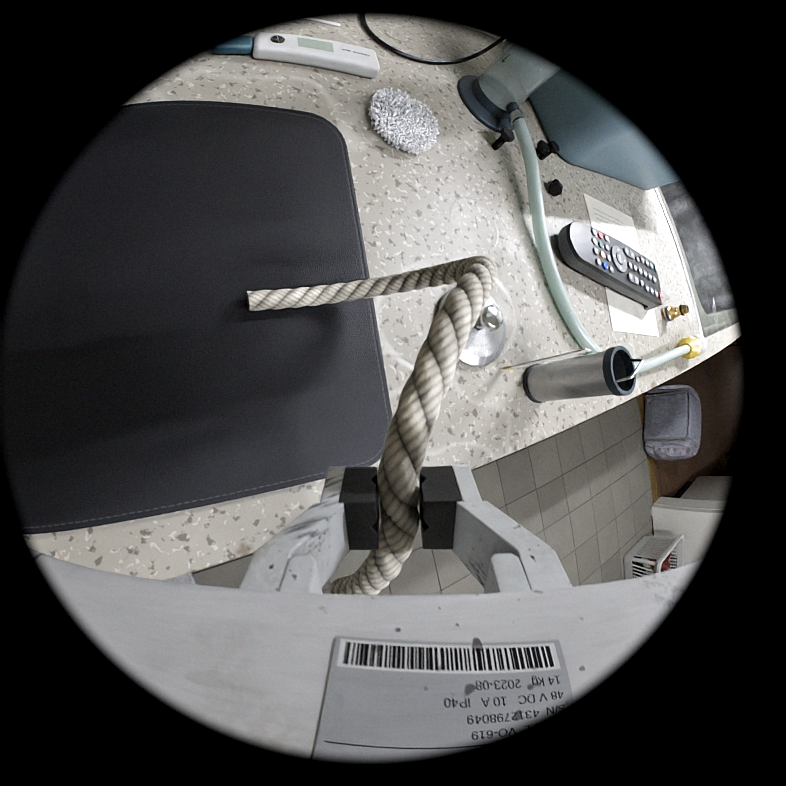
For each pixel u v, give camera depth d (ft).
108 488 0.501
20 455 0.445
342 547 0.279
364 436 0.692
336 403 0.676
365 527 0.280
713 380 8.558
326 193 0.723
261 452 0.608
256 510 0.605
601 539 5.340
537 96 1.103
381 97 0.825
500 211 0.969
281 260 0.664
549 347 0.980
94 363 0.512
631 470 5.918
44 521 0.449
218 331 0.601
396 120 0.803
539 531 4.731
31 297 0.474
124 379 0.530
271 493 0.620
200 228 0.606
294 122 0.711
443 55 0.989
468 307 0.304
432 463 0.768
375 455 0.697
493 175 0.981
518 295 0.951
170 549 0.539
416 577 3.852
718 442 8.384
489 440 0.843
